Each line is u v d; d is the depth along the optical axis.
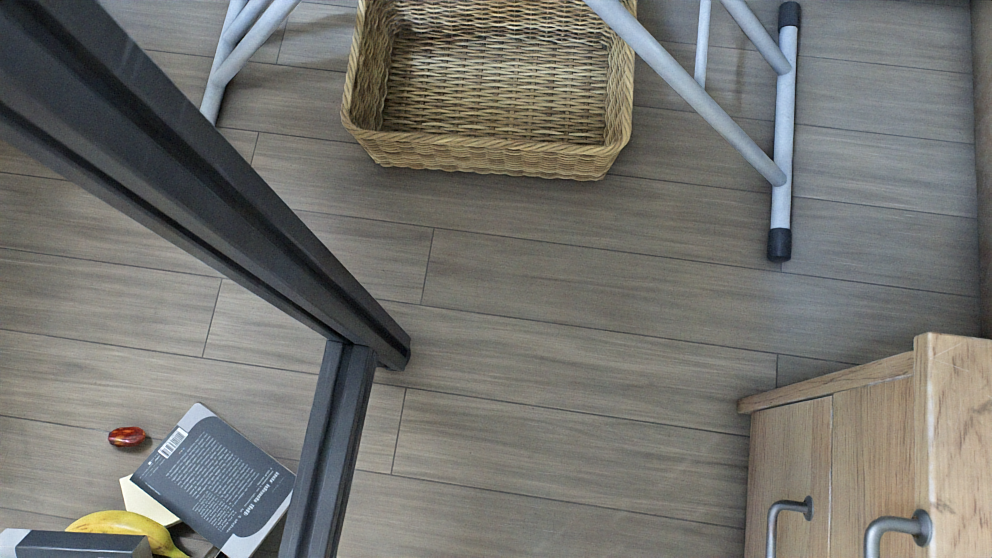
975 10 0.986
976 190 0.928
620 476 0.846
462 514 0.840
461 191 0.948
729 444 0.852
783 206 0.902
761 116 0.964
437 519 0.839
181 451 0.813
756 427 0.778
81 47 0.232
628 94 0.835
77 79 0.228
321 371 0.666
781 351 0.880
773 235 0.895
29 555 0.759
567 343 0.890
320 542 0.626
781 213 0.900
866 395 0.532
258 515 0.807
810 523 0.603
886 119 0.958
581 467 0.850
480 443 0.861
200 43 1.019
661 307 0.899
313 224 0.941
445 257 0.924
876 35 0.992
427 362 0.889
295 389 0.884
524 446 0.858
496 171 0.932
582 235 0.927
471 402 0.874
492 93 0.985
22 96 0.210
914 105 0.962
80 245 0.943
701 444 0.853
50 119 0.225
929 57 0.980
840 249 0.912
